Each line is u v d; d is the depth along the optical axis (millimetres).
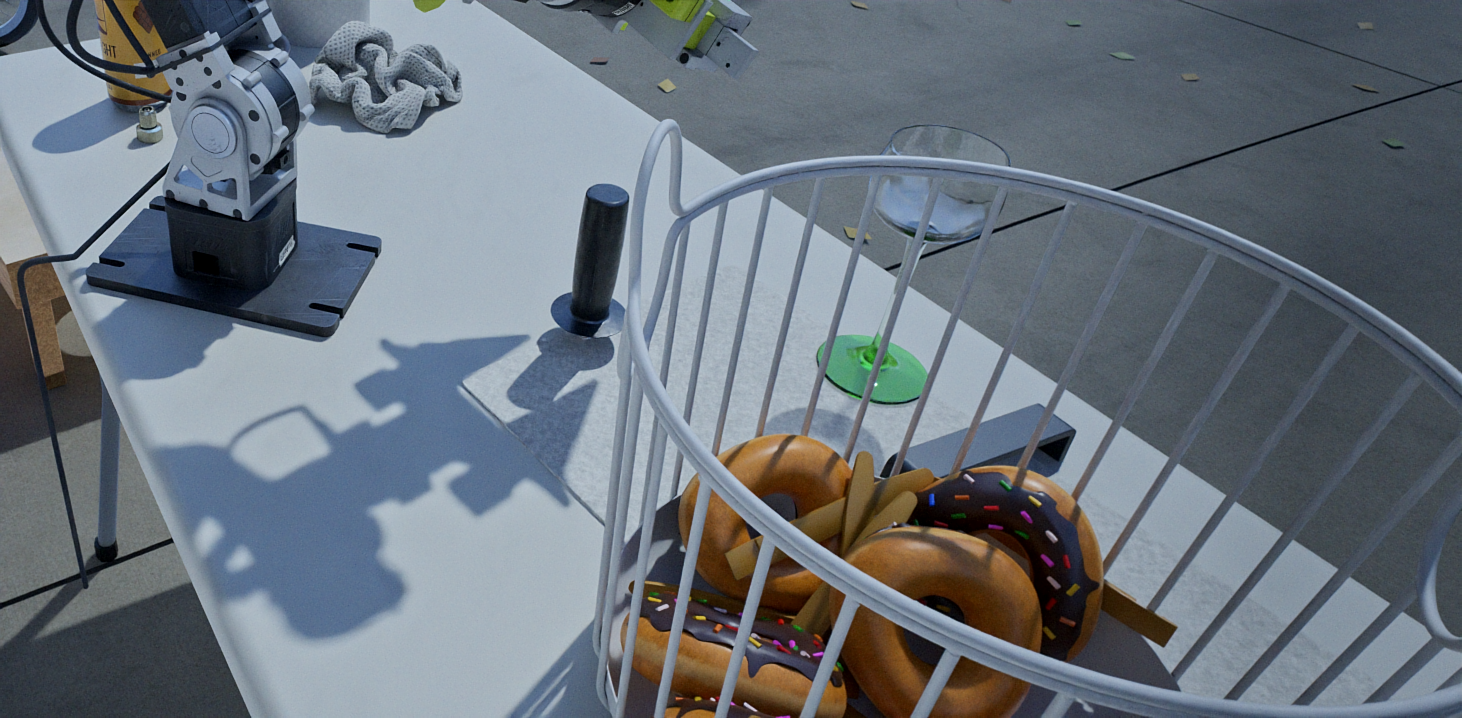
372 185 994
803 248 554
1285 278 458
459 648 594
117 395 778
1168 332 504
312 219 947
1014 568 523
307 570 637
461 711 563
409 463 708
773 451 592
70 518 1068
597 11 682
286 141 794
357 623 607
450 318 833
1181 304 497
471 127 1085
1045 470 698
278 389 767
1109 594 548
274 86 771
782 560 586
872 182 538
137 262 877
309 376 778
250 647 597
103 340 816
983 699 519
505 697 570
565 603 618
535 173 1011
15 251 1697
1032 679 305
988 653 307
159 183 998
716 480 364
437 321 830
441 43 1252
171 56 756
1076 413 745
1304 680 574
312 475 699
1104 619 560
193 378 777
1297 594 622
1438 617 385
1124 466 704
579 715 561
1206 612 609
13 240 1737
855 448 715
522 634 601
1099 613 562
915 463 662
